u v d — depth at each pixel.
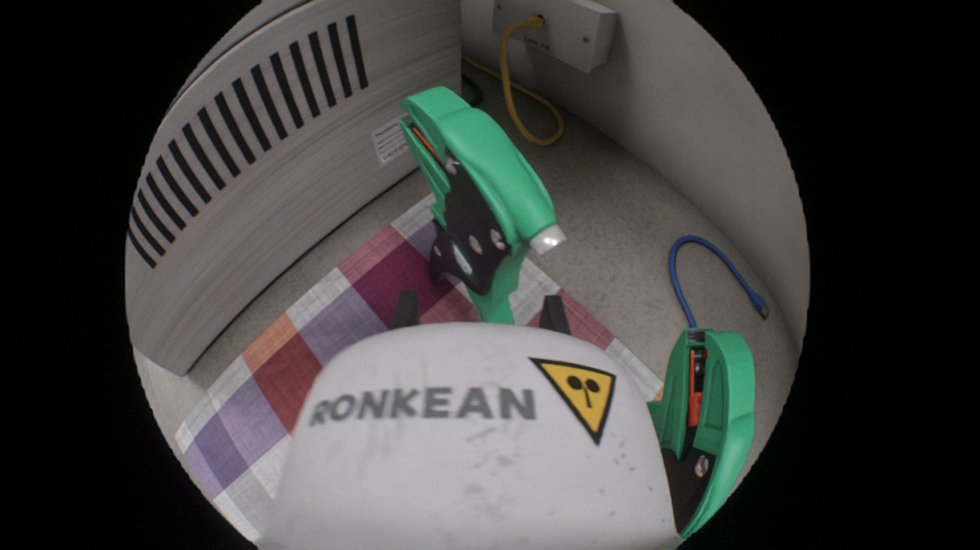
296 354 0.237
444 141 0.095
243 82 0.123
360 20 0.147
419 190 0.304
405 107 0.113
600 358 0.057
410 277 0.265
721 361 0.068
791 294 0.221
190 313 0.189
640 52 0.230
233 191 0.169
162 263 0.143
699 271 0.270
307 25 0.125
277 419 0.214
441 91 0.105
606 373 0.053
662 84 0.239
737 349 0.068
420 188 0.305
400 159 0.275
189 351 0.205
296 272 0.269
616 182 0.312
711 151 0.244
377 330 0.247
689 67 0.197
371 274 0.266
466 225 0.119
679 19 0.154
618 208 0.298
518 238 0.096
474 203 0.101
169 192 0.123
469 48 0.394
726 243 0.285
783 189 0.177
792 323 0.229
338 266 0.269
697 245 0.282
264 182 0.185
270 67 0.130
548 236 0.088
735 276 0.268
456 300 0.257
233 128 0.139
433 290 0.261
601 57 0.255
